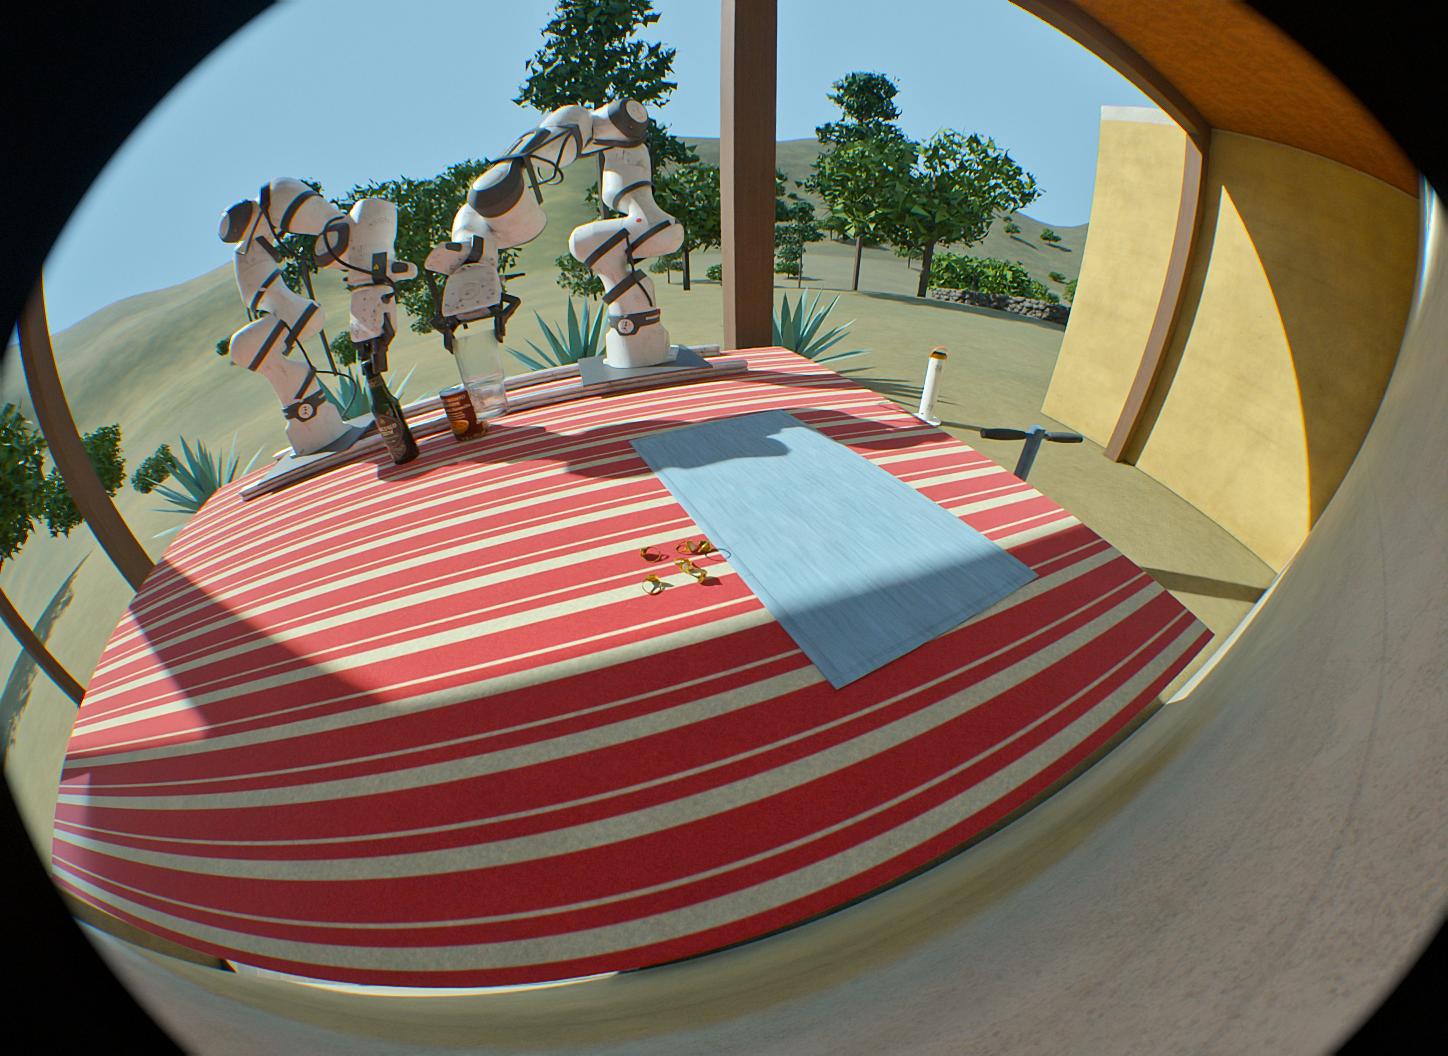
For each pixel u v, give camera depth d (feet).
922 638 1.284
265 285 1.459
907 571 1.517
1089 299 8.058
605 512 1.800
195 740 0.733
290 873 0.557
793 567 1.529
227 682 0.966
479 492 1.958
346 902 0.562
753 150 2.821
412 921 0.584
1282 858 0.173
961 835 0.829
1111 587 1.457
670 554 1.590
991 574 1.506
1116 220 6.162
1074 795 2.174
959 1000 0.357
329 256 1.339
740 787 0.946
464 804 0.849
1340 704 0.294
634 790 0.929
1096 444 9.570
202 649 1.052
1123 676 1.137
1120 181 5.377
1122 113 3.923
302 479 2.274
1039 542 1.670
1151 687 1.092
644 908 0.712
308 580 1.444
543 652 1.236
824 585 1.461
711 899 0.737
